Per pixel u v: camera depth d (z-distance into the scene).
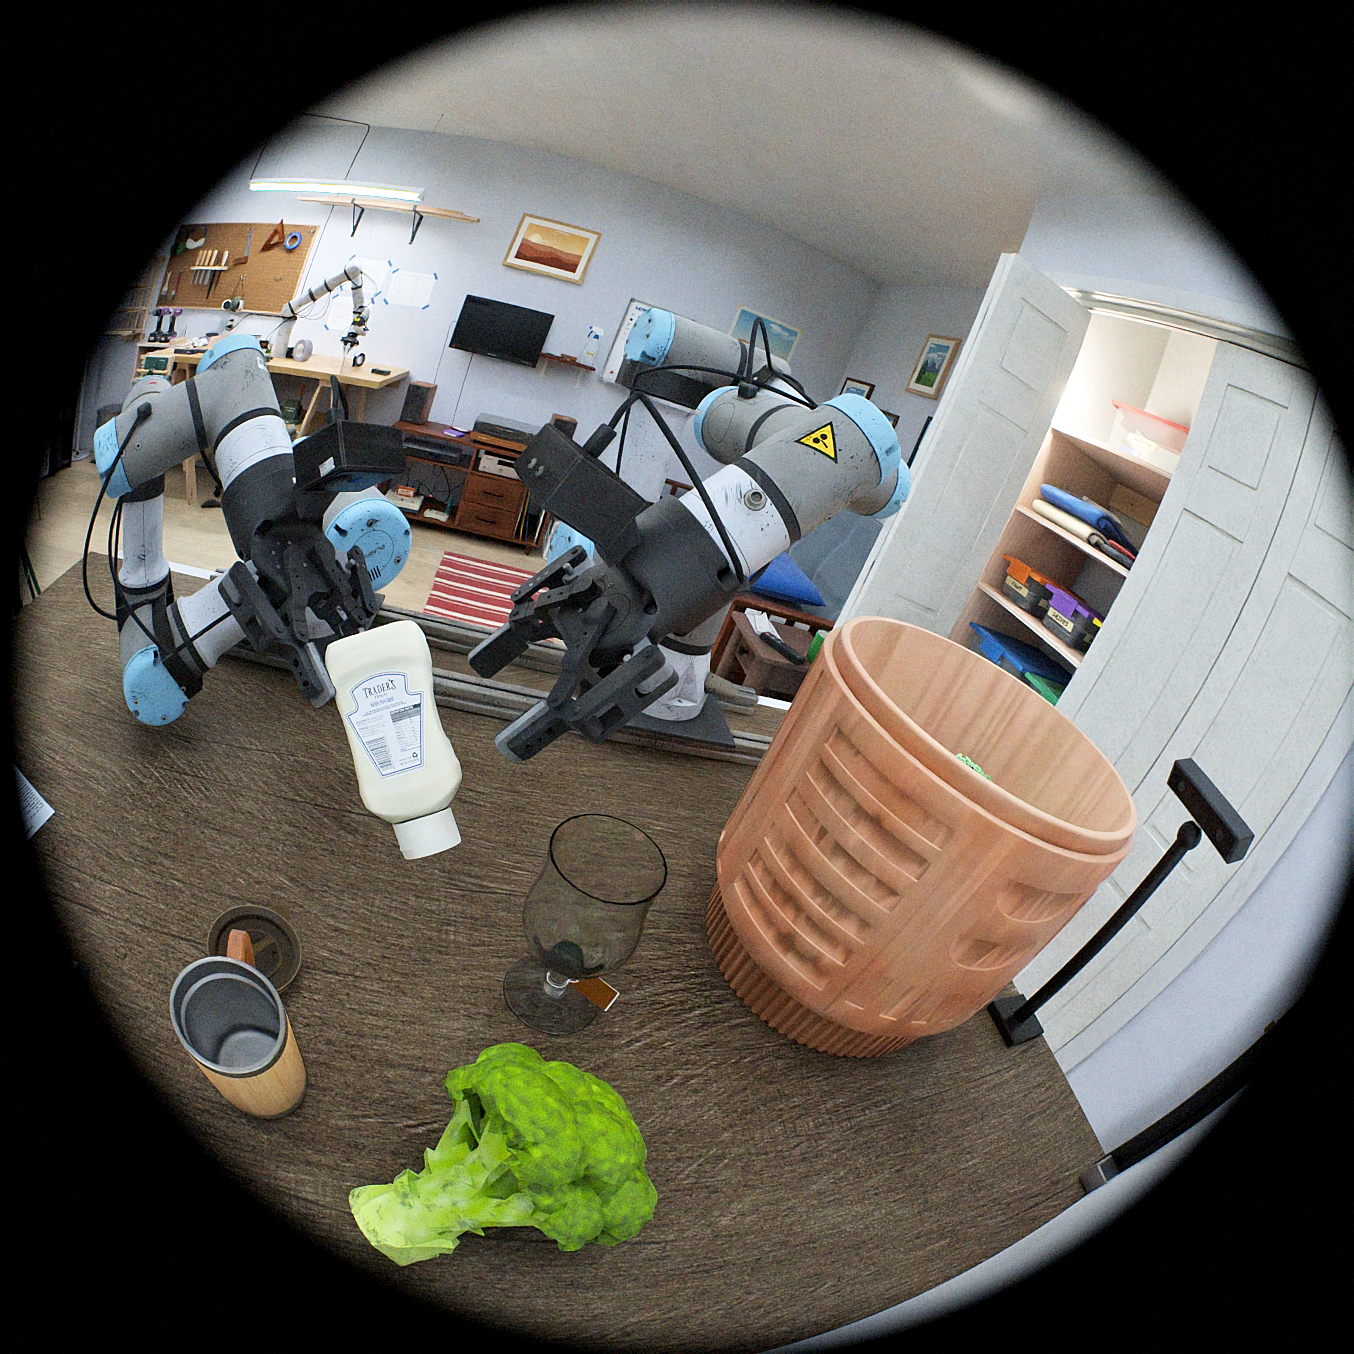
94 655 0.437
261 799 0.440
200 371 0.311
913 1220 0.305
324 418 2.885
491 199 2.662
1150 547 1.031
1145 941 0.862
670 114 1.736
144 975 0.248
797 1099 0.399
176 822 0.367
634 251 3.060
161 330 2.255
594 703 0.318
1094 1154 0.371
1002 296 1.187
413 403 3.036
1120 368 1.540
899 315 3.217
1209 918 0.714
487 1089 0.222
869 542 2.739
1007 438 1.381
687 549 0.338
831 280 3.374
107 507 2.094
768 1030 0.456
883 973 0.377
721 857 0.513
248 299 2.485
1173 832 0.879
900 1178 0.343
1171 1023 0.711
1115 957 0.917
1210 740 0.843
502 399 3.388
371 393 3.132
